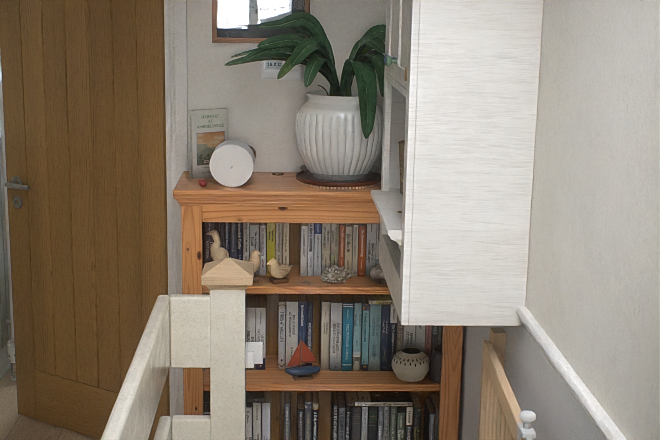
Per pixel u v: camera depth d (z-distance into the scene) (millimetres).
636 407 1744
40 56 3731
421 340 3456
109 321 3781
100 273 3763
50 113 3755
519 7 2381
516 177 2465
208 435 2738
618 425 1835
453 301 2524
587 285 2027
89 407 3914
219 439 2745
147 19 3446
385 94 2959
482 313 2534
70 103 3695
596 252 1972
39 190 3853
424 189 2462
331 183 3197
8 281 4632
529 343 2492
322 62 3159
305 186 3241
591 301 2000
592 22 2010
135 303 3698
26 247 3942
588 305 2020
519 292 2527
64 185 3781
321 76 3440
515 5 2380
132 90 3534
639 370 1731
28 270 3958
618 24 1855
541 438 2371
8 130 3883
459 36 2389
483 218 2483
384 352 3461
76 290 3842
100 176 3680
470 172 2458
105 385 3849
